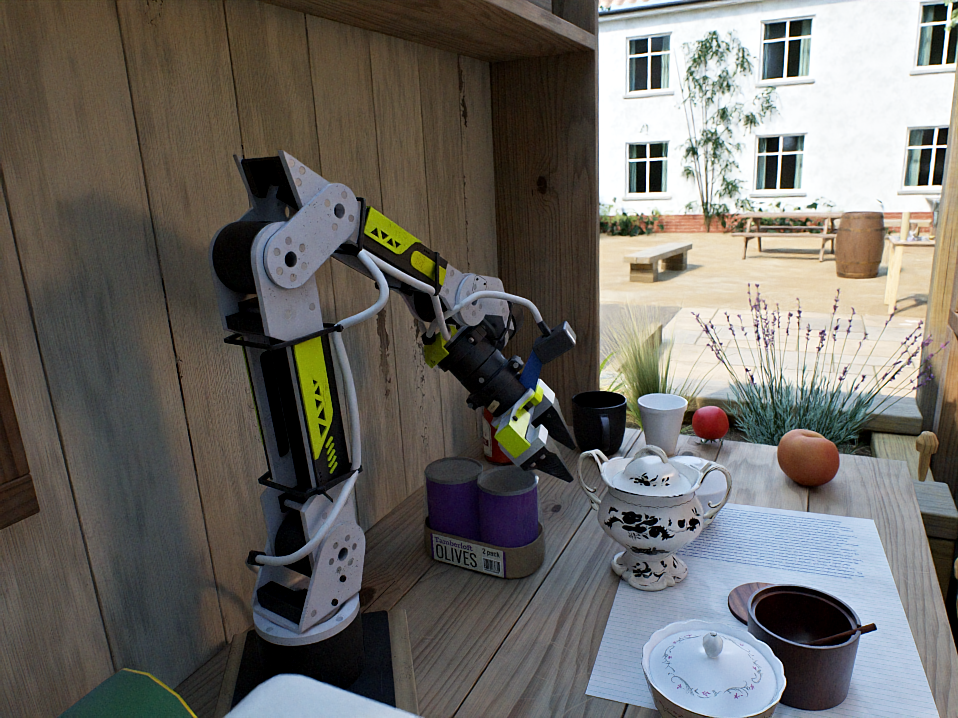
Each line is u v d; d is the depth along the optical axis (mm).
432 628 731
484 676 657
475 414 1219
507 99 1167
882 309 7617
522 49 1046
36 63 498
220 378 682
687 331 7043
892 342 6264
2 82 478
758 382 5340
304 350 537
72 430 546
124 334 581
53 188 517
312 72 767
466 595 786
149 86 584
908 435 1584
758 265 11141
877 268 9475
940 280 1575
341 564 599
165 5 591
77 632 562
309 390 546
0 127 479
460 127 1090
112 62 551
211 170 651
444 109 1038
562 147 1148
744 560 824
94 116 541
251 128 692
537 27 886
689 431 1782
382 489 964
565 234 1186
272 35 708
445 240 1073
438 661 681
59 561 544
